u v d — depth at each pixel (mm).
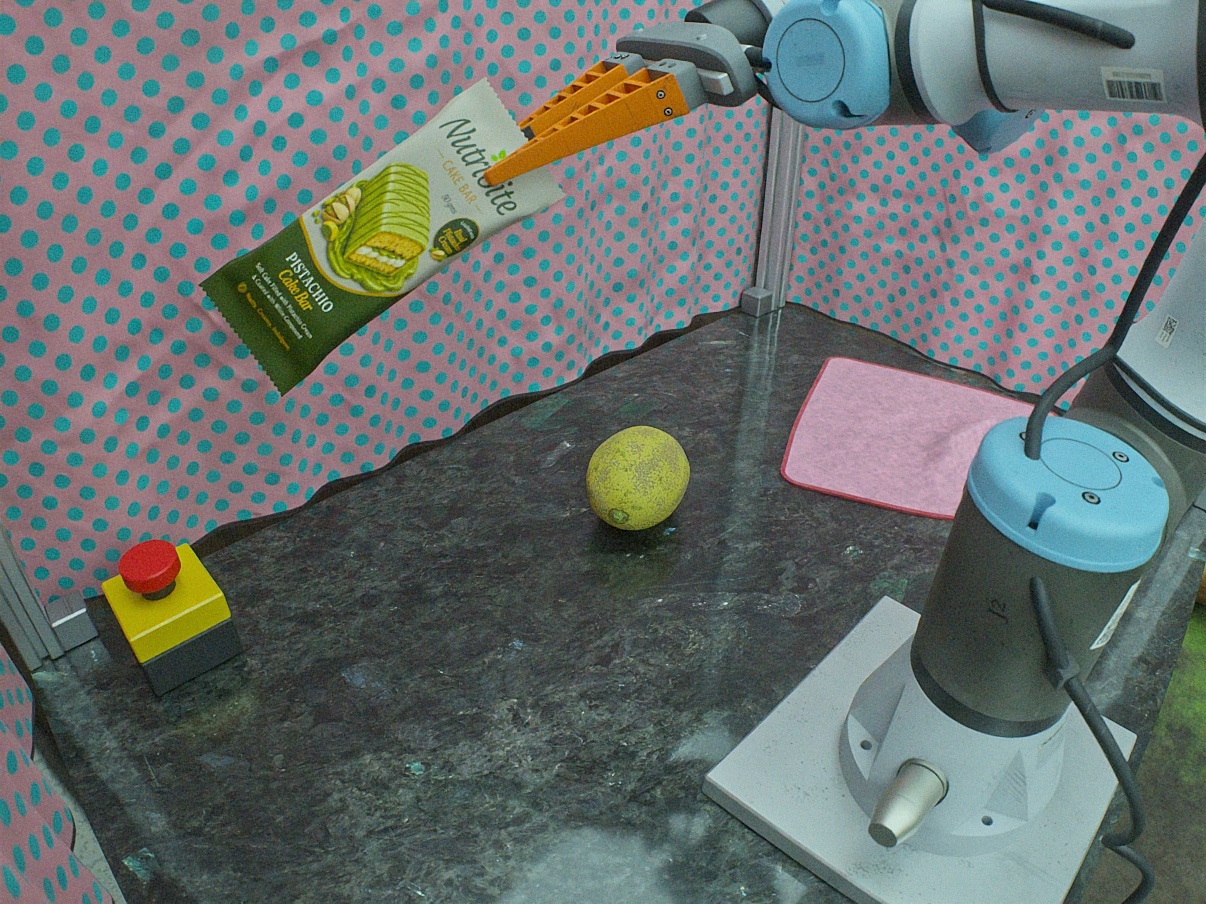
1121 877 1155
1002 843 352
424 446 862
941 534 609
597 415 754
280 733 438
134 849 359
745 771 409
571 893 364
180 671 457
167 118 433
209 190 470
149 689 456
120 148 423
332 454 638
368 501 634
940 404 783
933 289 841
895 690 376
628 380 814
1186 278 310
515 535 603
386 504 632
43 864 267
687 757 436
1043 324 764
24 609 439
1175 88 218
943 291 829
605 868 376
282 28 459
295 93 486
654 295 873
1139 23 217
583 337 796
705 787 410
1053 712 320
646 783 421
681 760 435
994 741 330
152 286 479
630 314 844
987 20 265
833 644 511
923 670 354
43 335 418
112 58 393
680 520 622
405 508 628
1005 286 784
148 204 453
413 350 655
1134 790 275
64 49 364
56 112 375
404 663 491
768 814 385
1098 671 479
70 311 427
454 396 698
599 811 406
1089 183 673
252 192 490
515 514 625
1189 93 213
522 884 367
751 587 558
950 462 673
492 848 384
